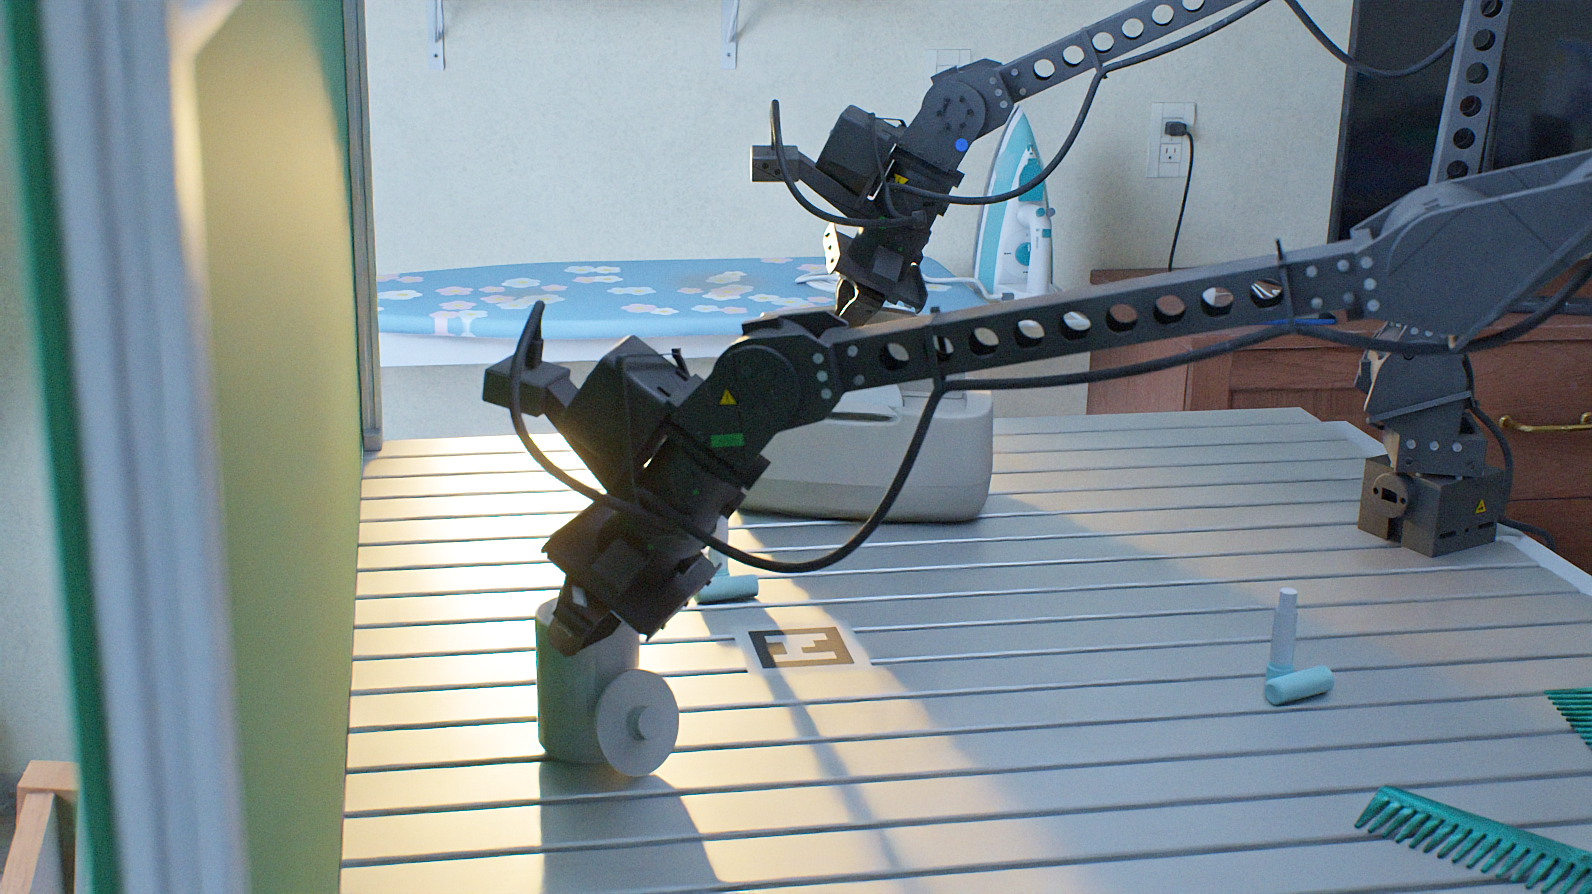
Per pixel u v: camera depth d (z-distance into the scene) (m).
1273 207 3.005
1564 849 1.171
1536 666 1.441
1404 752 1.301
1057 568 1.615
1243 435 1.983
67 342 0.316
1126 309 2.859
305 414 0.963
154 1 0.302
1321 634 1.494
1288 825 1.202
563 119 2.772
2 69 2.619
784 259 2.826
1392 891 1.138
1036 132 2.901
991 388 1.113
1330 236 2.871
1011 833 1.187
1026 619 1.511
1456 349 1.023
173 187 0.312
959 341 1.119
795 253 2.892
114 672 0.334
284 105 0.888
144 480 0.330
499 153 2.770
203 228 0.525
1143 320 1.089
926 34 2.827
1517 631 1.504
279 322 0.804
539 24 2.725
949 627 1.500
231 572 0.567
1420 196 1.058
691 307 2.534
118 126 0.311
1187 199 2.976
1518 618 1.530
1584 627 1.514
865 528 1.125
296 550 0.858
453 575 1.576
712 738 1.303
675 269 2.749
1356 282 1.053
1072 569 1.614
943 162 1.651
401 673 1.393
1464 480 1.649
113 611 0.331
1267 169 2.984
